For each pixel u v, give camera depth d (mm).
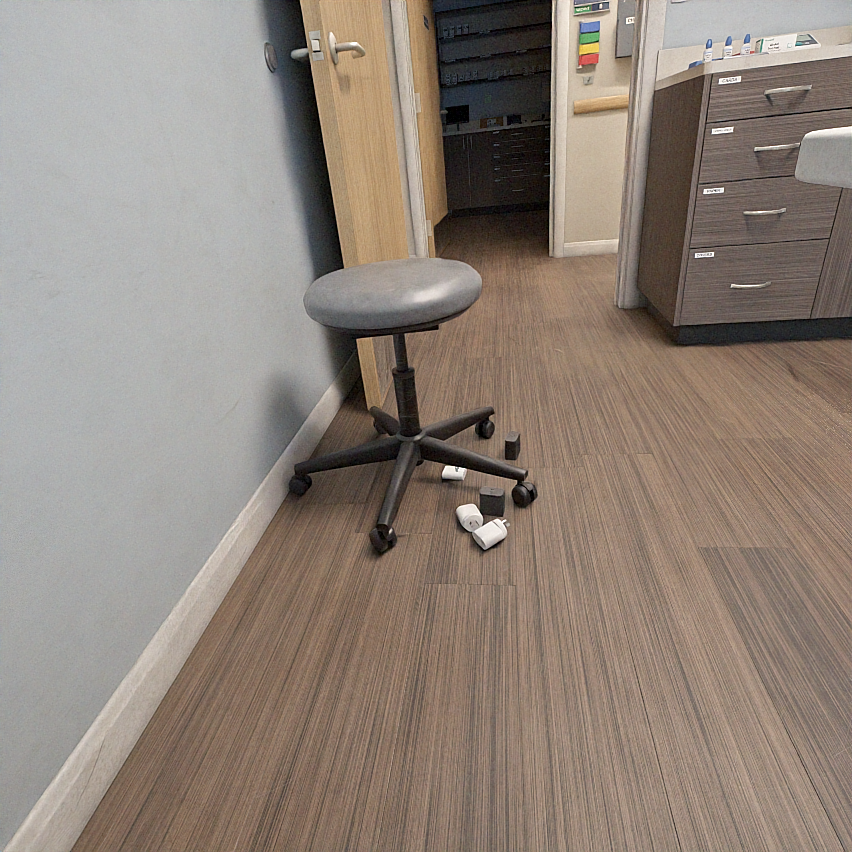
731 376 1714
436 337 2362
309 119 1612
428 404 1749
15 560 622
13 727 614
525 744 736
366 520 1224
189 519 960
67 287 706
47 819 643
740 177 1654
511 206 6137
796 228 1701
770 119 1574
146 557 845
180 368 945
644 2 1943
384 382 1787
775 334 1944
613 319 2344
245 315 1185
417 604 983
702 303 1848
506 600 970
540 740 739
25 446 638
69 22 720
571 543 1088
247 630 967
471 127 6136
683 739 721
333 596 1021
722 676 797
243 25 1210
